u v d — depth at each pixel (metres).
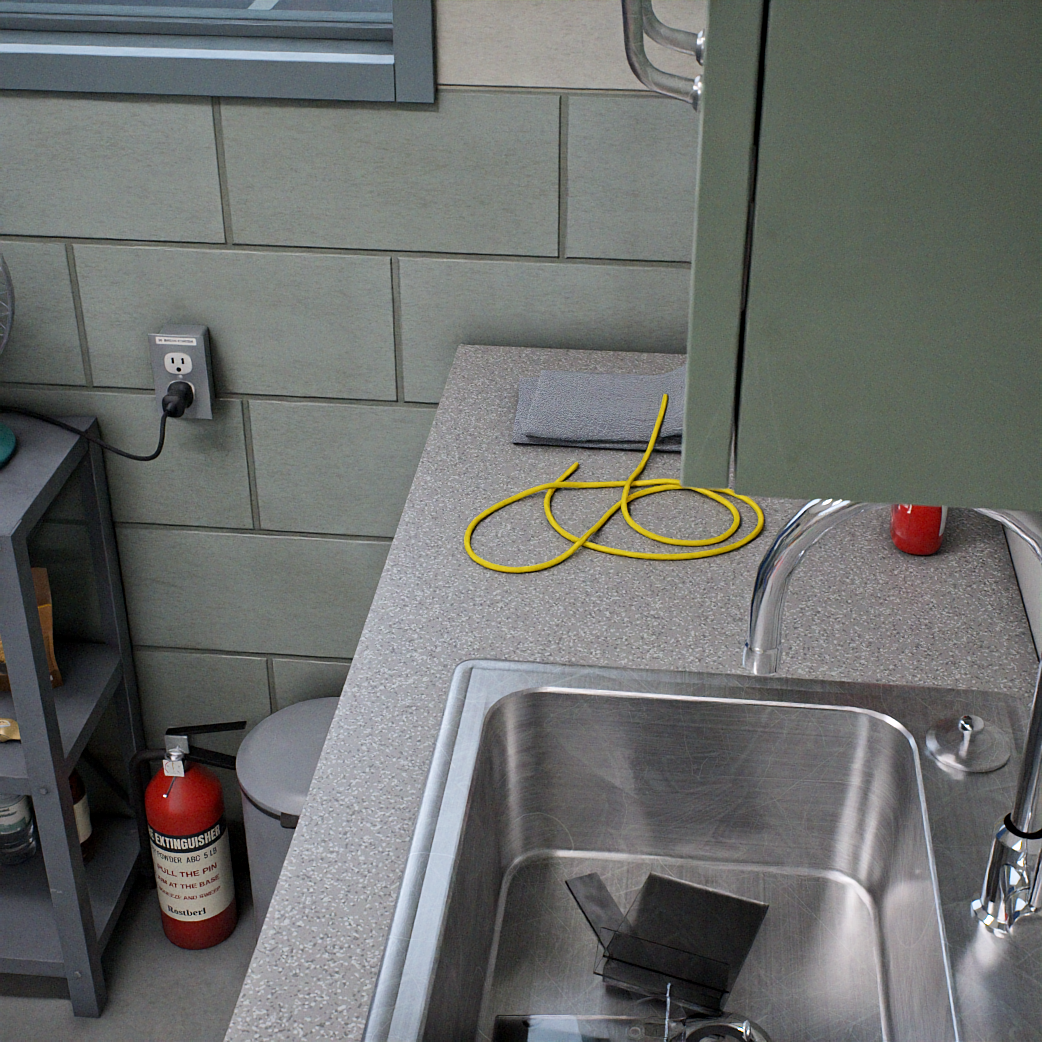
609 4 1.829
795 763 1.433
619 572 1.590
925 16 0.522
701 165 0.555
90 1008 2.292
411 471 2.159
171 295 2.070
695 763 1.445
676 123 1.888
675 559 1.608
